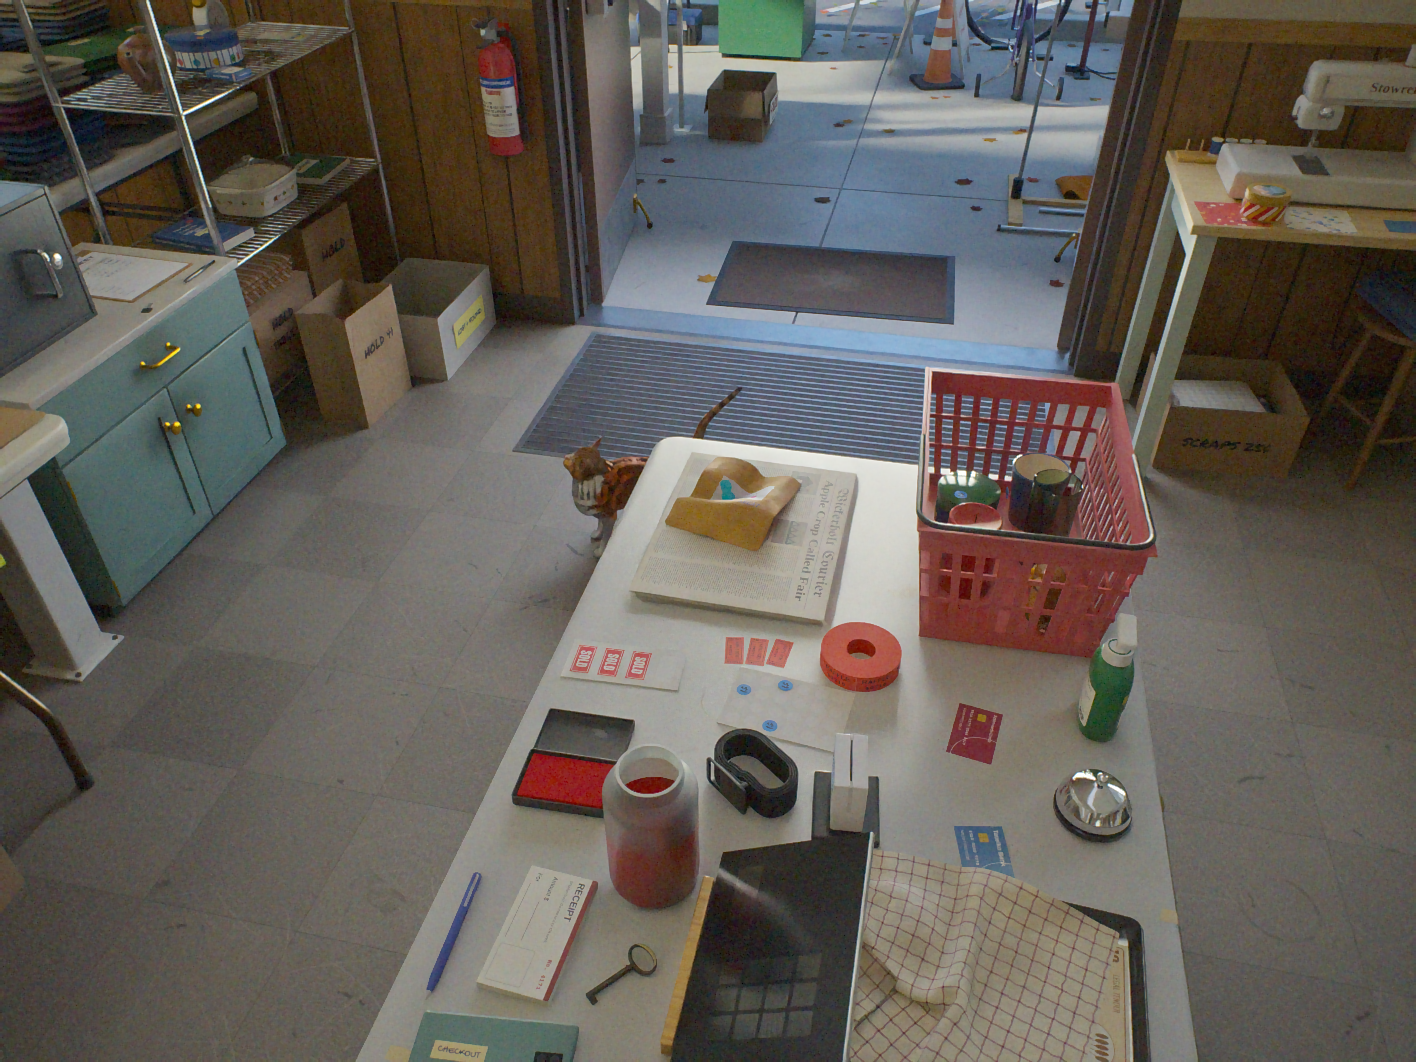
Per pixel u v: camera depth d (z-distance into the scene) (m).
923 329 3.743
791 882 1.060
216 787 2.157
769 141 5.376
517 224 3.592
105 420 2.364
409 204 3.637
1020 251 4.276
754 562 1.537
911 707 1.329
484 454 3.119
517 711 2.316
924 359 3.567
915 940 1.064
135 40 2.646
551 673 1.377
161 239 2.940
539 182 3.484
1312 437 3.178
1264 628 2.521
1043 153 5.210
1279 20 2.769
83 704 2.339
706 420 2.692
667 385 3.434
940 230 4.452
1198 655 2.450
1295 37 2.783
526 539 2.798
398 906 1.941
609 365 3.540
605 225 3.846
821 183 4.899
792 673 1.376
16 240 2.223
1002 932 1.079
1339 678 2.392
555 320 3.781
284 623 2.543
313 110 3.510
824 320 3.801
